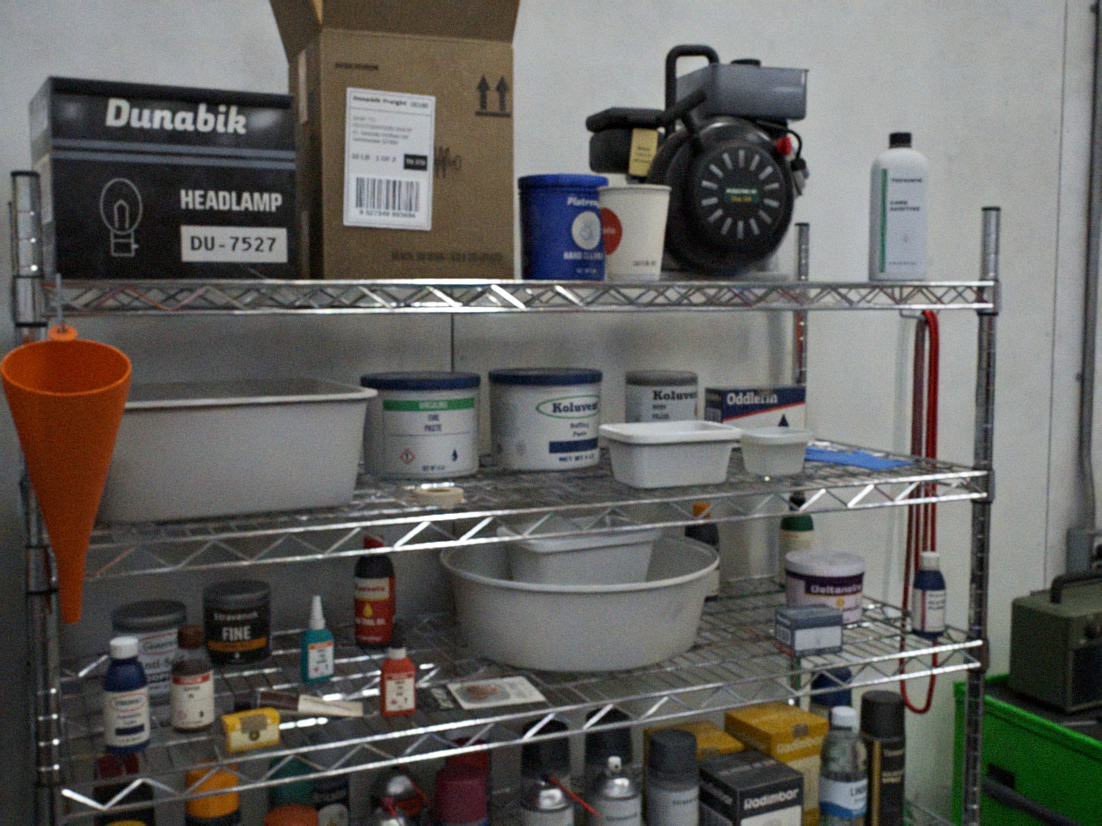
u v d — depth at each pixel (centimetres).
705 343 200.0
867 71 208.9
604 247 145.0
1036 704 206.8
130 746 125.1
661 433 147.7
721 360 201.6
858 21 207.2
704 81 163.7
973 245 221.9
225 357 168.1
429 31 136.8
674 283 141.0
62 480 105.5
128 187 120.4
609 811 148.0
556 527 170.8
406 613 182.3
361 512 136.6
